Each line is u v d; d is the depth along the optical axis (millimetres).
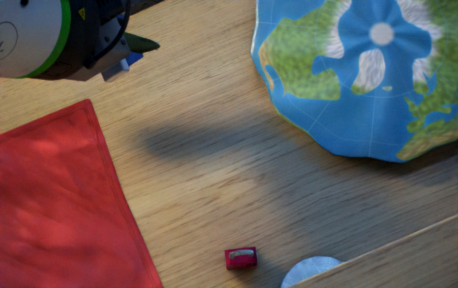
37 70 1128
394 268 787
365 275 786
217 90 1394
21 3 1066
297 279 1338
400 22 1377
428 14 1379
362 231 1357
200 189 1371
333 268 788
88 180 1375
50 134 1387
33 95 1398
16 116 1393
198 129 1385
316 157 1376
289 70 1371
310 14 1381
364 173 1371
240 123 1386
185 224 1363
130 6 1134
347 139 1354
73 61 1159
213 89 1395
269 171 1374
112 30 1223
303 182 1370
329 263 1343
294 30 1380
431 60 1367
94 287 1350
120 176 1376
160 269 1353
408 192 1365
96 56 1167
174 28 1411
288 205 1365
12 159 1381
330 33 1377
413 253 788
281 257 1353
